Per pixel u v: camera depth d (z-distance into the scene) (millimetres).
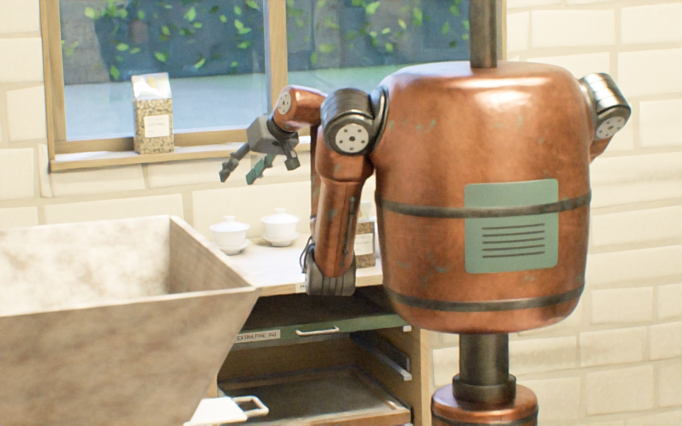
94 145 4178
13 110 4042
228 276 2429
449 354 4522
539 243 3080
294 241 4227
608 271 4633
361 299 4164
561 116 3080
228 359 4304
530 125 3046
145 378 2381
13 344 2244
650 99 4580
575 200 3113
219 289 2458
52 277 2681
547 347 4614
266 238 4153
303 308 4092
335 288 3397
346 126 3128
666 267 4688
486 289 3082
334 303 4132
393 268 3170
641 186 4616
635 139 4587
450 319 3114
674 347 4740
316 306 4108
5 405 2340
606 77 3281
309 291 3400
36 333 2240
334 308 4086
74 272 2695
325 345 4382
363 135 3143
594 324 4650
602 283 4634
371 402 4139
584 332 4646
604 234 4608
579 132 3122
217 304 2298
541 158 3059
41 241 2715
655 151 4613
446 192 3052
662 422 4775
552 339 4616
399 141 3101
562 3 4446
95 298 2676
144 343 2320
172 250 2736
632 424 4745
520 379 4610
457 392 3280
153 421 2466
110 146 4192
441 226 3067
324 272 3371
